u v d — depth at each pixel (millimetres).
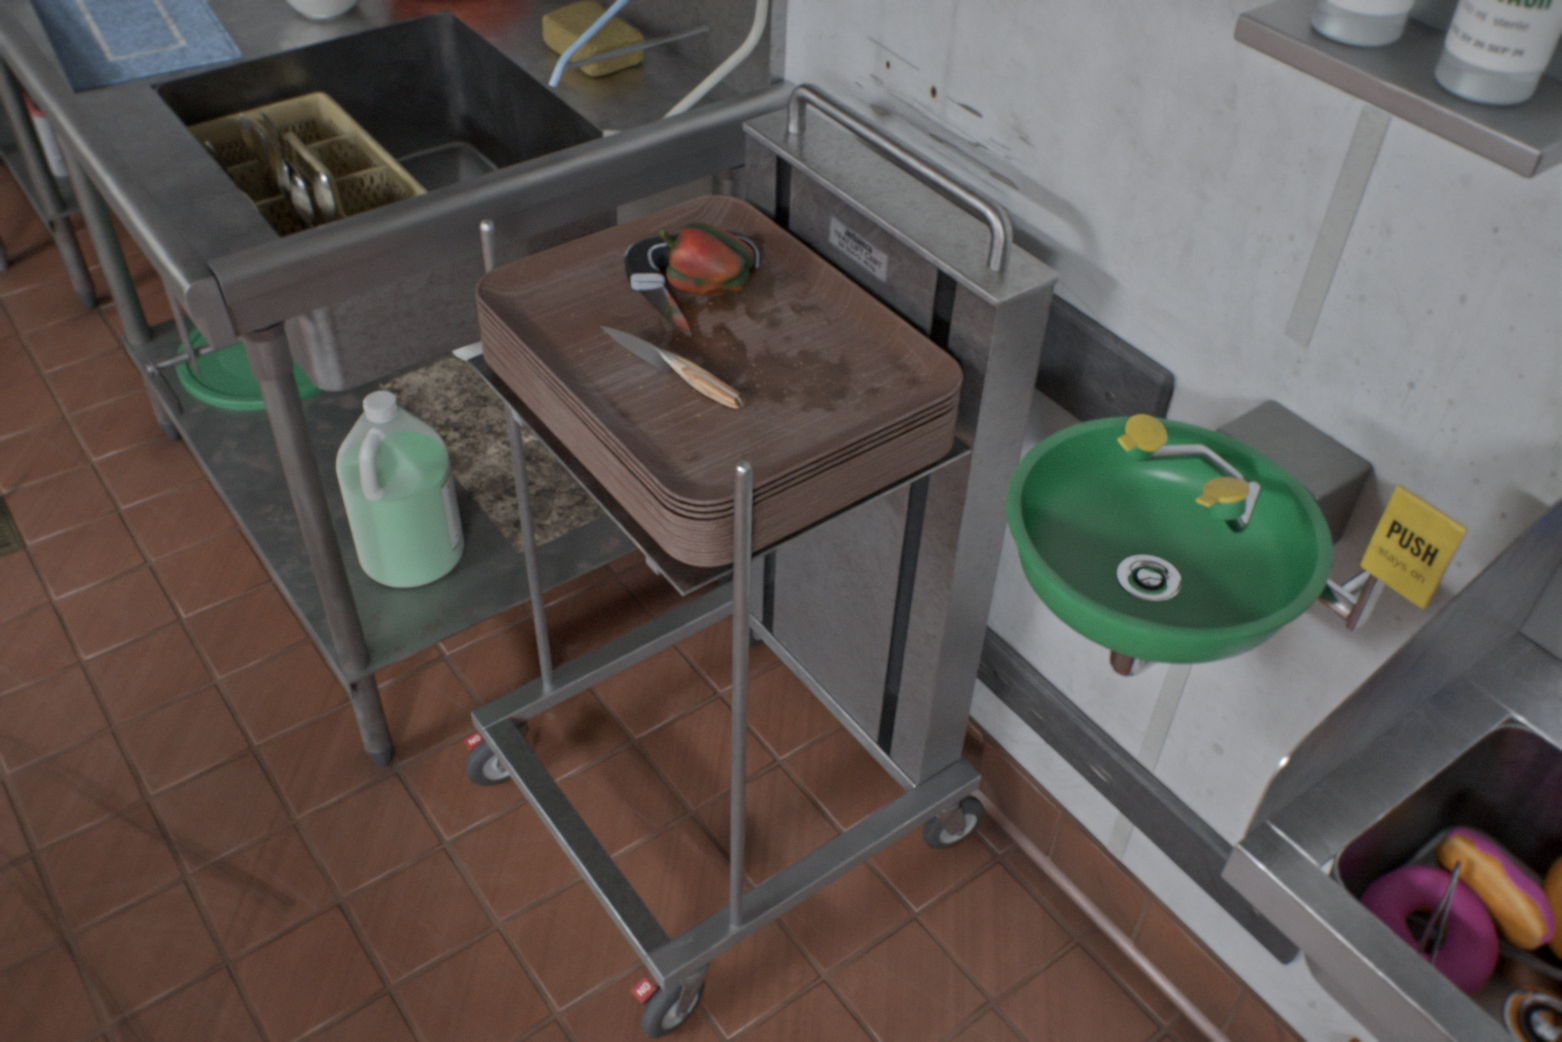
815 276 1544
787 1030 1824
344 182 1808
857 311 1500
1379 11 1009
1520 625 1183
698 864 2002
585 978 1870
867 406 1390
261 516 2162
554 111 1858
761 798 2088
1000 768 2017
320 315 1626
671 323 1475
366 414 1904
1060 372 1544
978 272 1388
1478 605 1052
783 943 1915
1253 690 1526
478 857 2001
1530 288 1082
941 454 1438
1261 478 1272
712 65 1875
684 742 2159
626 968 1883
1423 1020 939
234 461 2253
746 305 1512
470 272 1715
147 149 1701
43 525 2467
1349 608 1169
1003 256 1380
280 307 1512
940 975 1887
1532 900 1047
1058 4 1362
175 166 1673
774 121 1605
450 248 1600
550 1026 1820
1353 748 1077
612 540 2144
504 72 1939
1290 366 1305
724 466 1319
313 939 1900
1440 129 974
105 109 1771
